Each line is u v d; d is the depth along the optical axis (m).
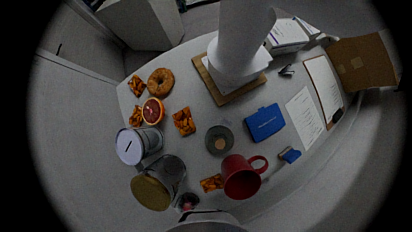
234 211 0.242
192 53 0.289
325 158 0.221
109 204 0.285
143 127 0.214
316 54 0.314
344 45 0.207
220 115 0.280
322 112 0.294
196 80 0.284
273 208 0.197
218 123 0.278
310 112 0.291
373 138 0.110
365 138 0.142
